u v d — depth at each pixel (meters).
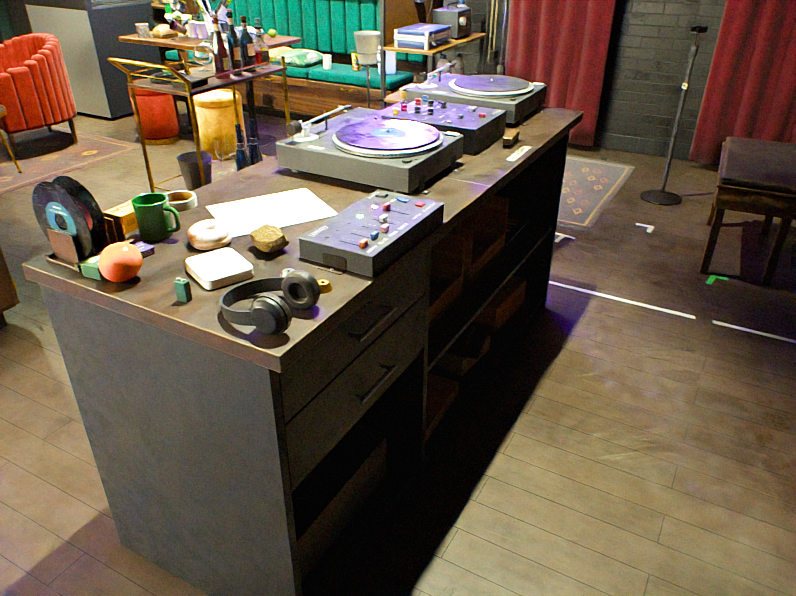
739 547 1.863
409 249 1.476
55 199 1.339
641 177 4.523
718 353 2.691
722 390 2.480
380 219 1.475
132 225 1.552
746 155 3.302
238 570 1.574
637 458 2.165
